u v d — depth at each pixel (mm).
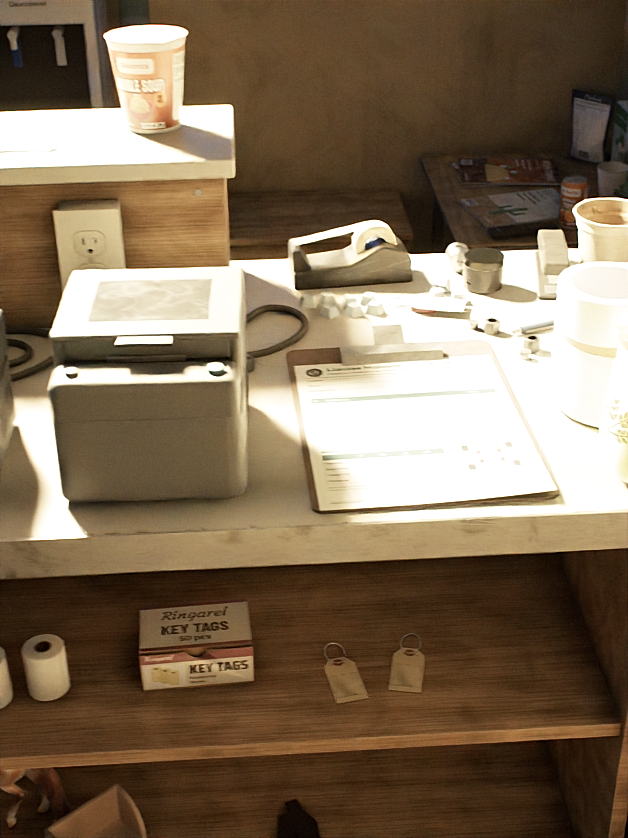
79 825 1506
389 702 1335
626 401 1114
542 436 1244
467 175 3425
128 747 1283
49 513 1138
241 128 3585
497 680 1363
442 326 1458
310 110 3571
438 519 1124
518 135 3647
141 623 1371
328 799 1585
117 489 1133
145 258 1429
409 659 1392
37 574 1124
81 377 1092
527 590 1496
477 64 3536
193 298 1177
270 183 3672
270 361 1388
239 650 1340
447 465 1192
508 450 1211
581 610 1449
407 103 3579
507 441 1226
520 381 1342
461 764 1633
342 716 1318
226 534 1115
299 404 1299
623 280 1248
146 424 1100
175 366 1108
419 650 1406
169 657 1334
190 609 1391
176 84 1420
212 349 1124
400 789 1598
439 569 1534
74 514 1136
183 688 1358
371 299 1502
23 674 1380
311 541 1125
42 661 1315
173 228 1413
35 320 1459
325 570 1535
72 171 1357
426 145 3645
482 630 1435
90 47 3095
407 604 1476
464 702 1334
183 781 1614
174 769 1632
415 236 3785
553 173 3431
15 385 1347
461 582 1511
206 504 1148
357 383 1334
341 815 1562
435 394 1311
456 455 1207
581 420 1255
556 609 1465
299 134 3604
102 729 1306
